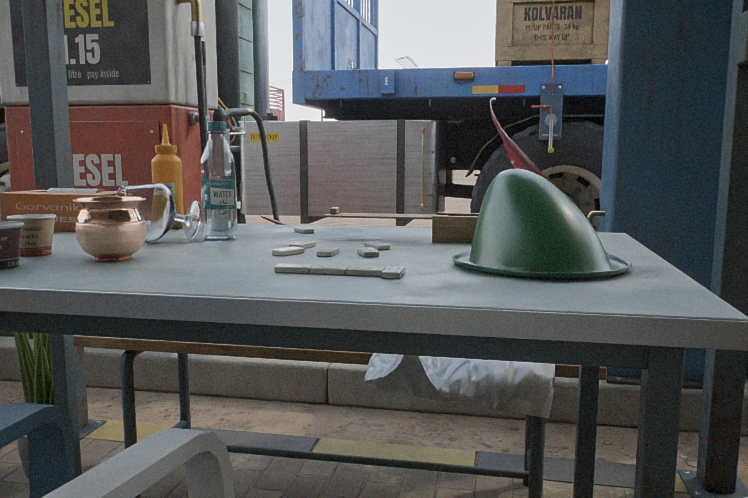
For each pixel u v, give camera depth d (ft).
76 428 5.224
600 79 12.491
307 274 2.893
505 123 15.463
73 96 8.278
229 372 8.165
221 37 17.959
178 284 2.668
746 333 2.136
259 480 6.179
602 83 12.494
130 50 8.049
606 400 7.351
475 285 2.664
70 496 1.685
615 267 3.022
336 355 5.188
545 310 2.256
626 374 7.431
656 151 7.040
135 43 8.024
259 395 8.134
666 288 2.615
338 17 16.508
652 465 2.411
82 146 8.375
